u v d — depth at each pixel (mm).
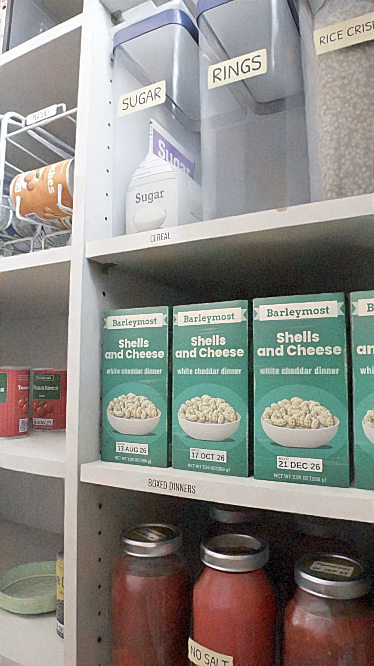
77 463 493
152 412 489
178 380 481
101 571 518
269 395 427
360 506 356
